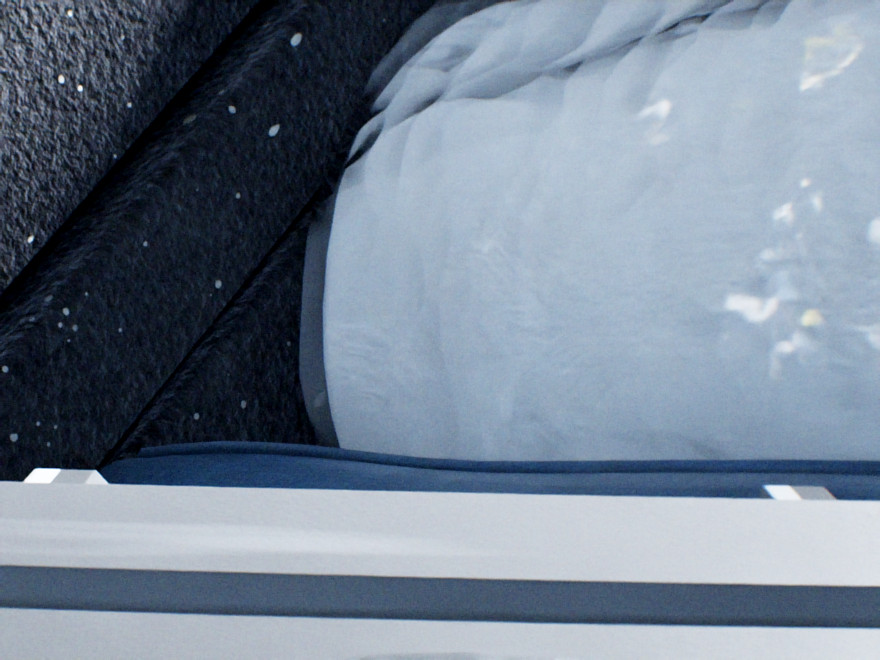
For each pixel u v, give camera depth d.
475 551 0.174
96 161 0.429
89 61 0.427
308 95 0.469
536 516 0.183
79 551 0.175
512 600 0.167
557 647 0.161
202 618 0.168
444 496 0.188
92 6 0.428
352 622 0.166
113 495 0.189
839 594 0.165
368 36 0.481
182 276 0.445
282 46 0.464
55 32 0.421
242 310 0.459
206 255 0.449
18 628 0.166
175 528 0.180
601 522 0.181
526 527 0.180
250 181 0.457
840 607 0.165
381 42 0.484
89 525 0.181
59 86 0.422
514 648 0.161
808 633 0.163
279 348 0.464
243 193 0.456
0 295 0.438
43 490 0.191
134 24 0.435
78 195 0.426
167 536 0.179
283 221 0.464
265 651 0.161
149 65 0.438
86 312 0.428
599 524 0.181
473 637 0.163
